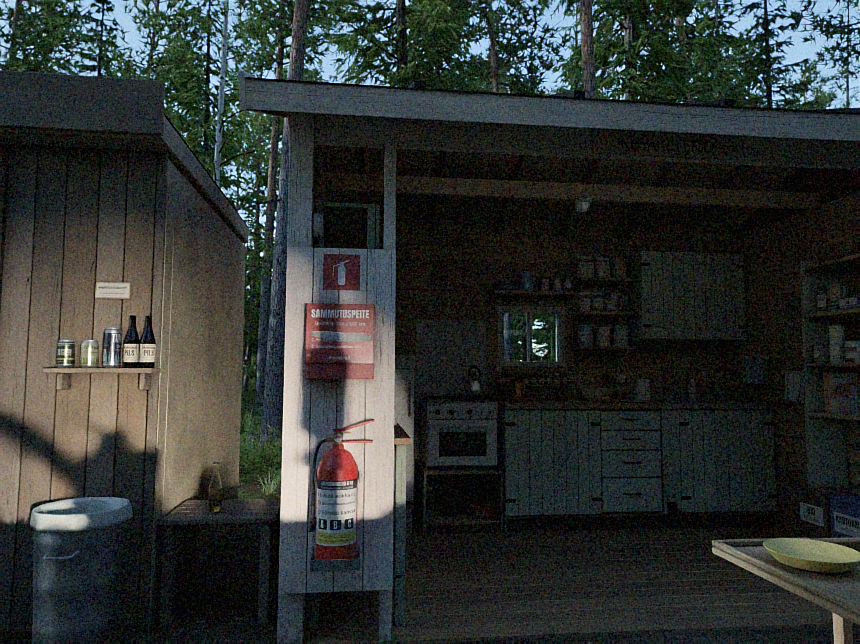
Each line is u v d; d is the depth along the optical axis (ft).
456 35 44.066
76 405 8.782
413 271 16.157
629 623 9.073
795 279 14.329
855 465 12.568
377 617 9.227
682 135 9.537
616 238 16.899
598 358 16.580
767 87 66.021
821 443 12.703
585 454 14.327
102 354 8.872
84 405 8.794
